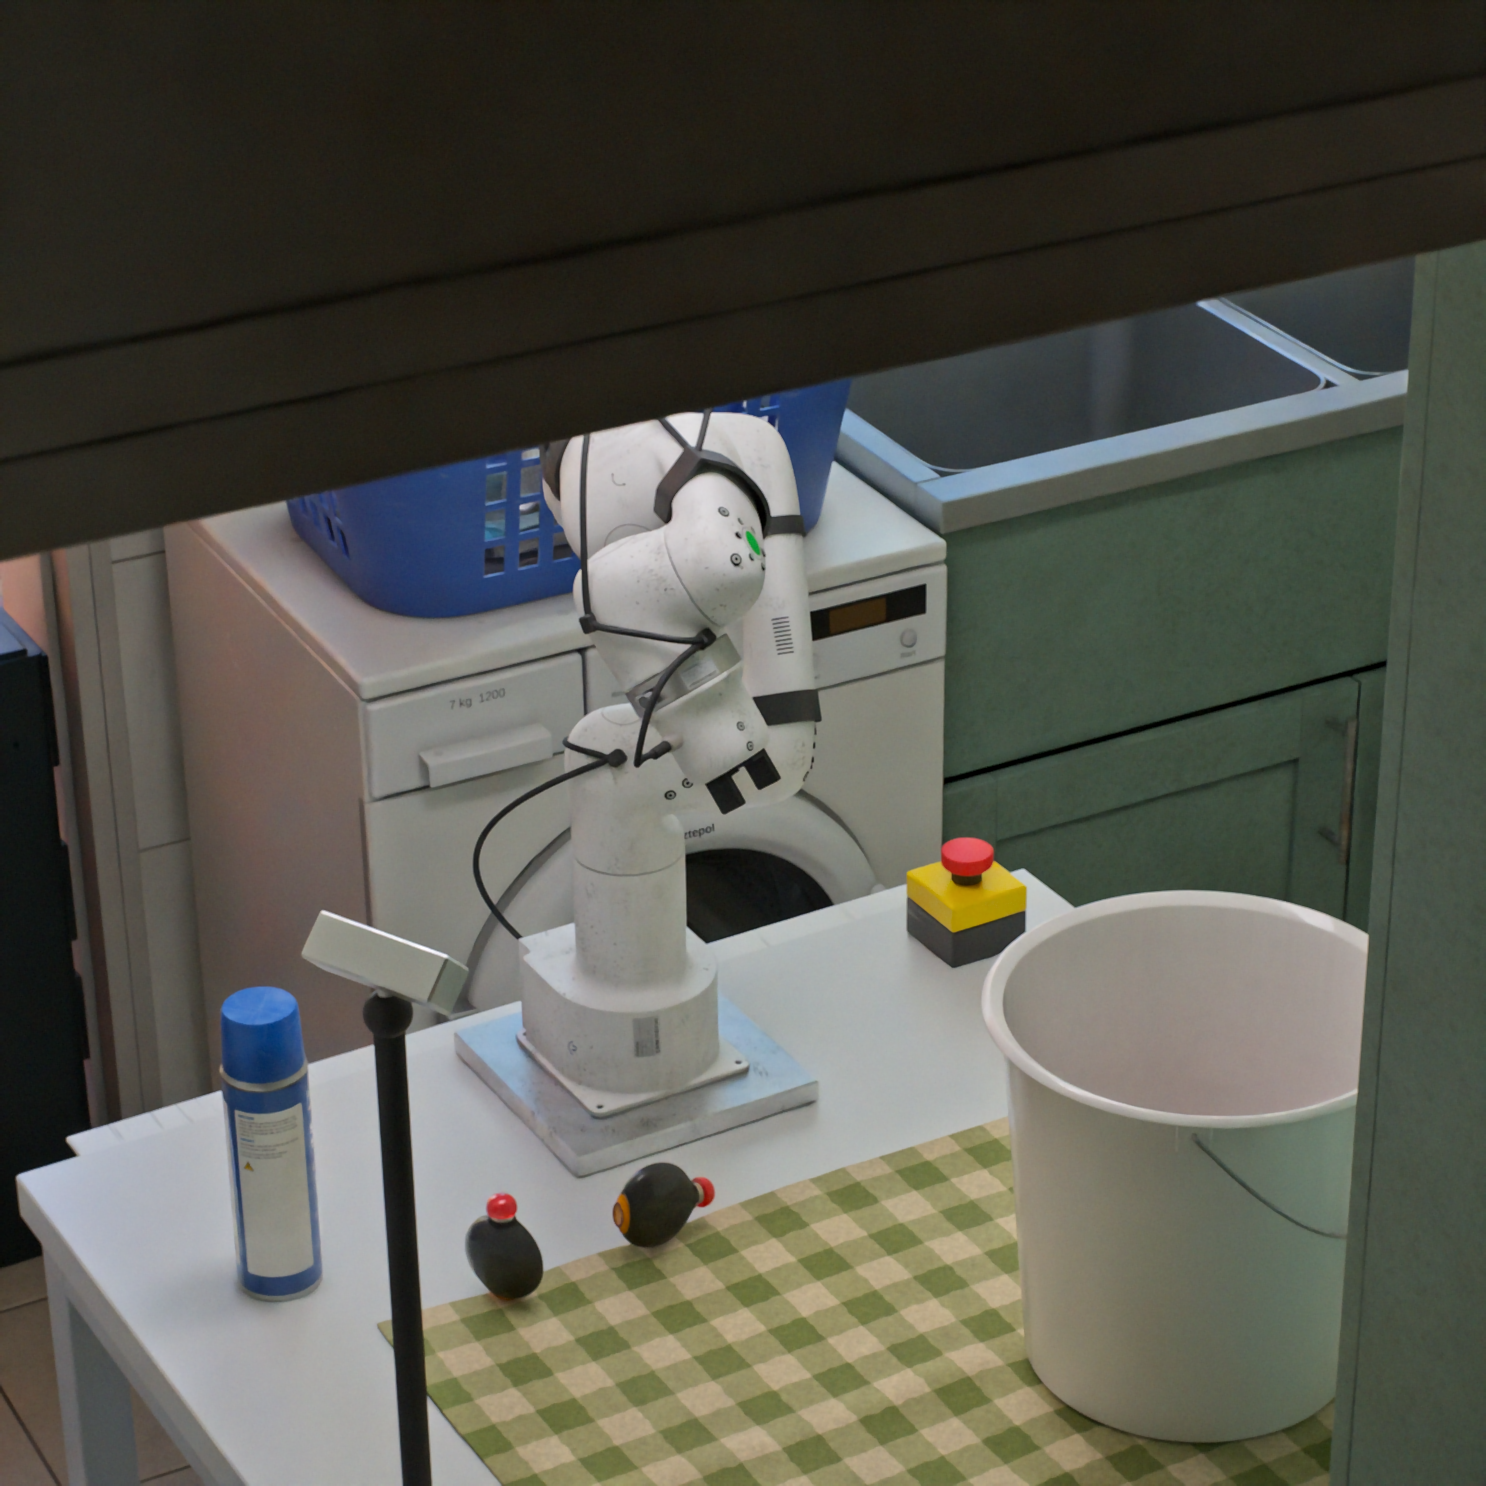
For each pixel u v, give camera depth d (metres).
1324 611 4.106
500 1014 3.015
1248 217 1.033
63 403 0.895
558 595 3.674
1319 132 1.032
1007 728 3.968
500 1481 2.513
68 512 0.906
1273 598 4.065
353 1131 2.870
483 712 3.598
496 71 0.916
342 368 0.925
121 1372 2.879
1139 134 1.010
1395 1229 2.120
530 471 3.798
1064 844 4.051
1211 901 2.622
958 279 0.997
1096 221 1.010
